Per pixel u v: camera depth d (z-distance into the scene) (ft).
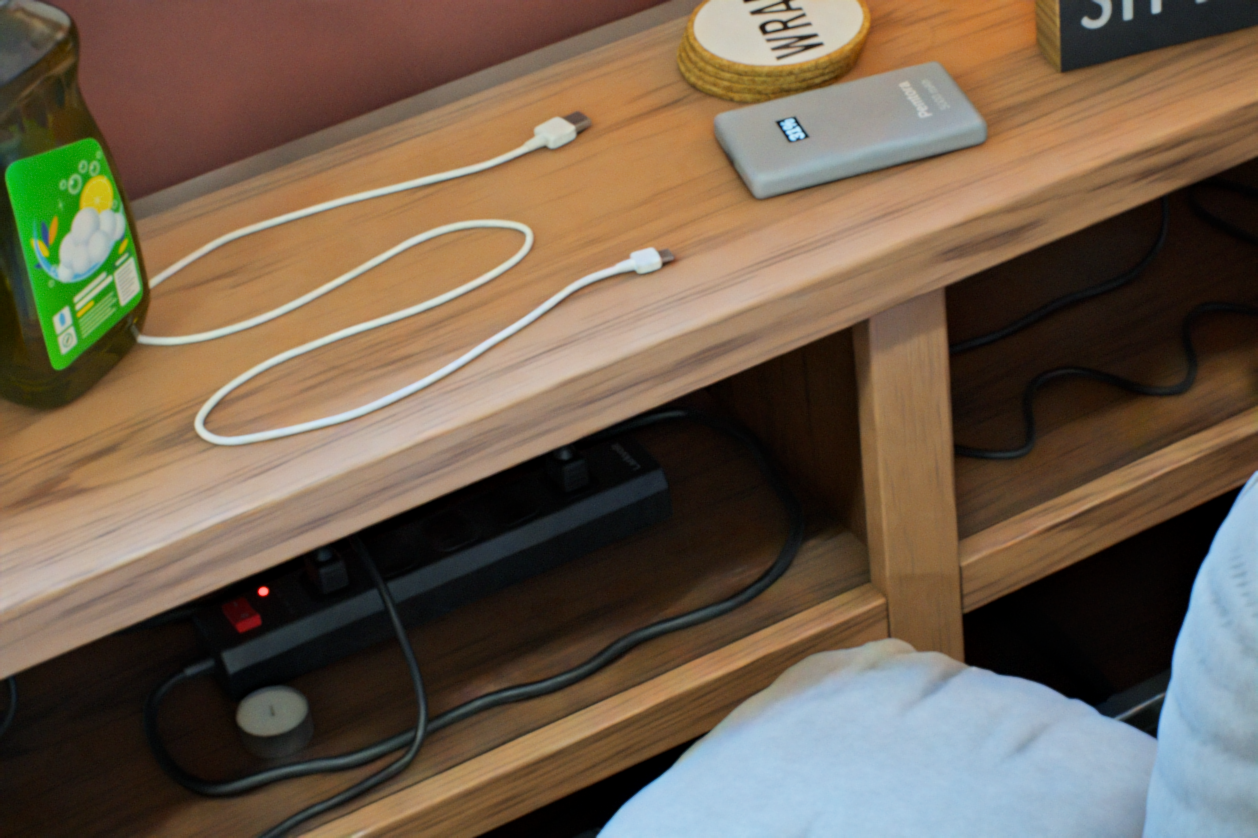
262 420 4.904
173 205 5.481
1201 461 5.827
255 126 5.482
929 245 5.138
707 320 4.996
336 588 5.578
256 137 5.494
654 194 5.284
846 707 4.979
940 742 4.892
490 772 5.351
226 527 4.731
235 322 5.117
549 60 5.715
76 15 5.201
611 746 5.447
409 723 5.465
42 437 4.927
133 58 5.295
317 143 5.562
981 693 5.023
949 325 6.204
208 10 5.319
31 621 4.641
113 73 5.291
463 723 5.452
